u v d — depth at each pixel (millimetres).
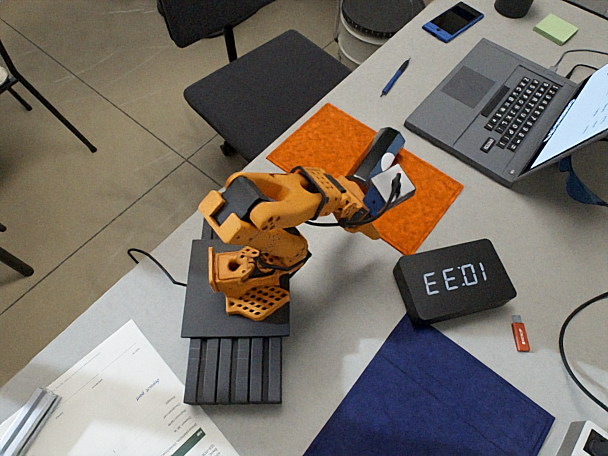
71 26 2047
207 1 1033
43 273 1404
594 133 552
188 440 511
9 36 2004
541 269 635
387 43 887
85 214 1520
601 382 555
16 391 534
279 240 405
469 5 962
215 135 1716
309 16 2117
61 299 1361
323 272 626
